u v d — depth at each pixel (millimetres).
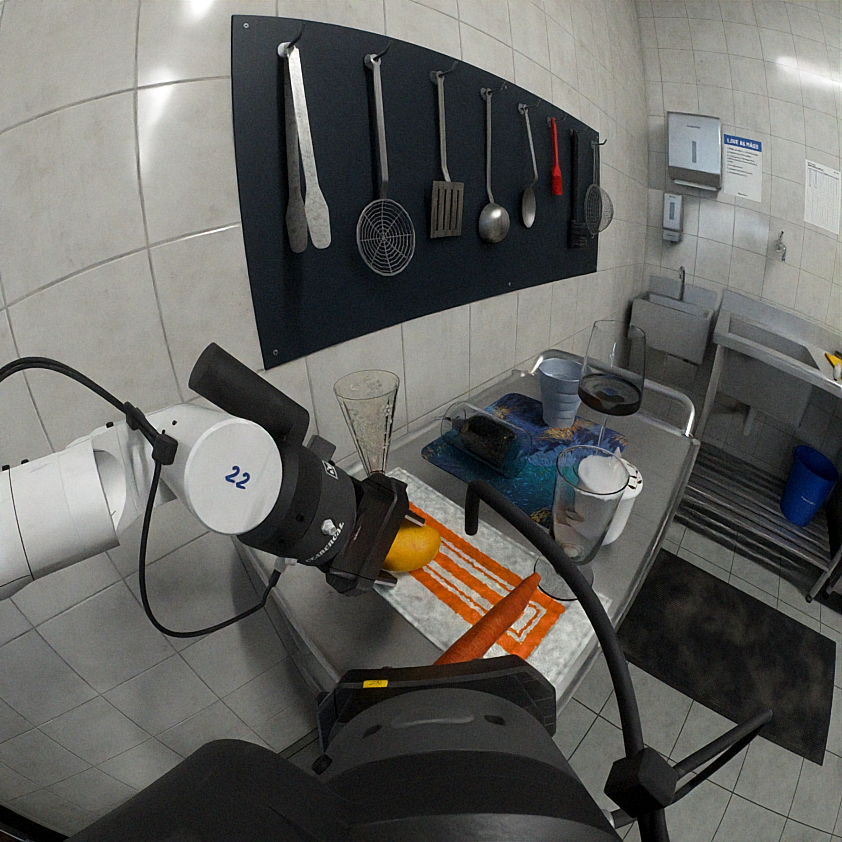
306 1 320
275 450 219
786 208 946
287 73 355
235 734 701
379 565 360
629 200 1321
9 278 230
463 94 569
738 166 1056
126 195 305
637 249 1548
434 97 533
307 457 280
